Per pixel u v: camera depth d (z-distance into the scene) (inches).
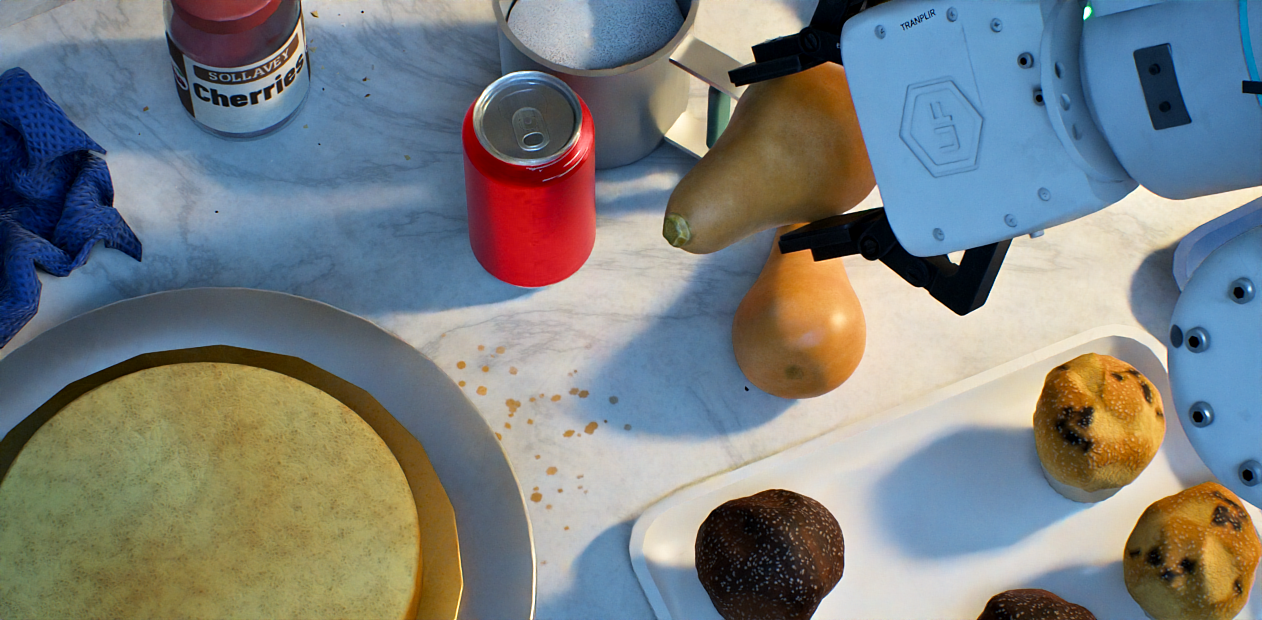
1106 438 62.94
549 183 63.74
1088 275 67.74
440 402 61.05
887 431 65.40
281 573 57.88
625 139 67.95
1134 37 46.57
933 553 64.55
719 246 52.31
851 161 53.27
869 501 65.10
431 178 68.85
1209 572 61.50
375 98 69.81
